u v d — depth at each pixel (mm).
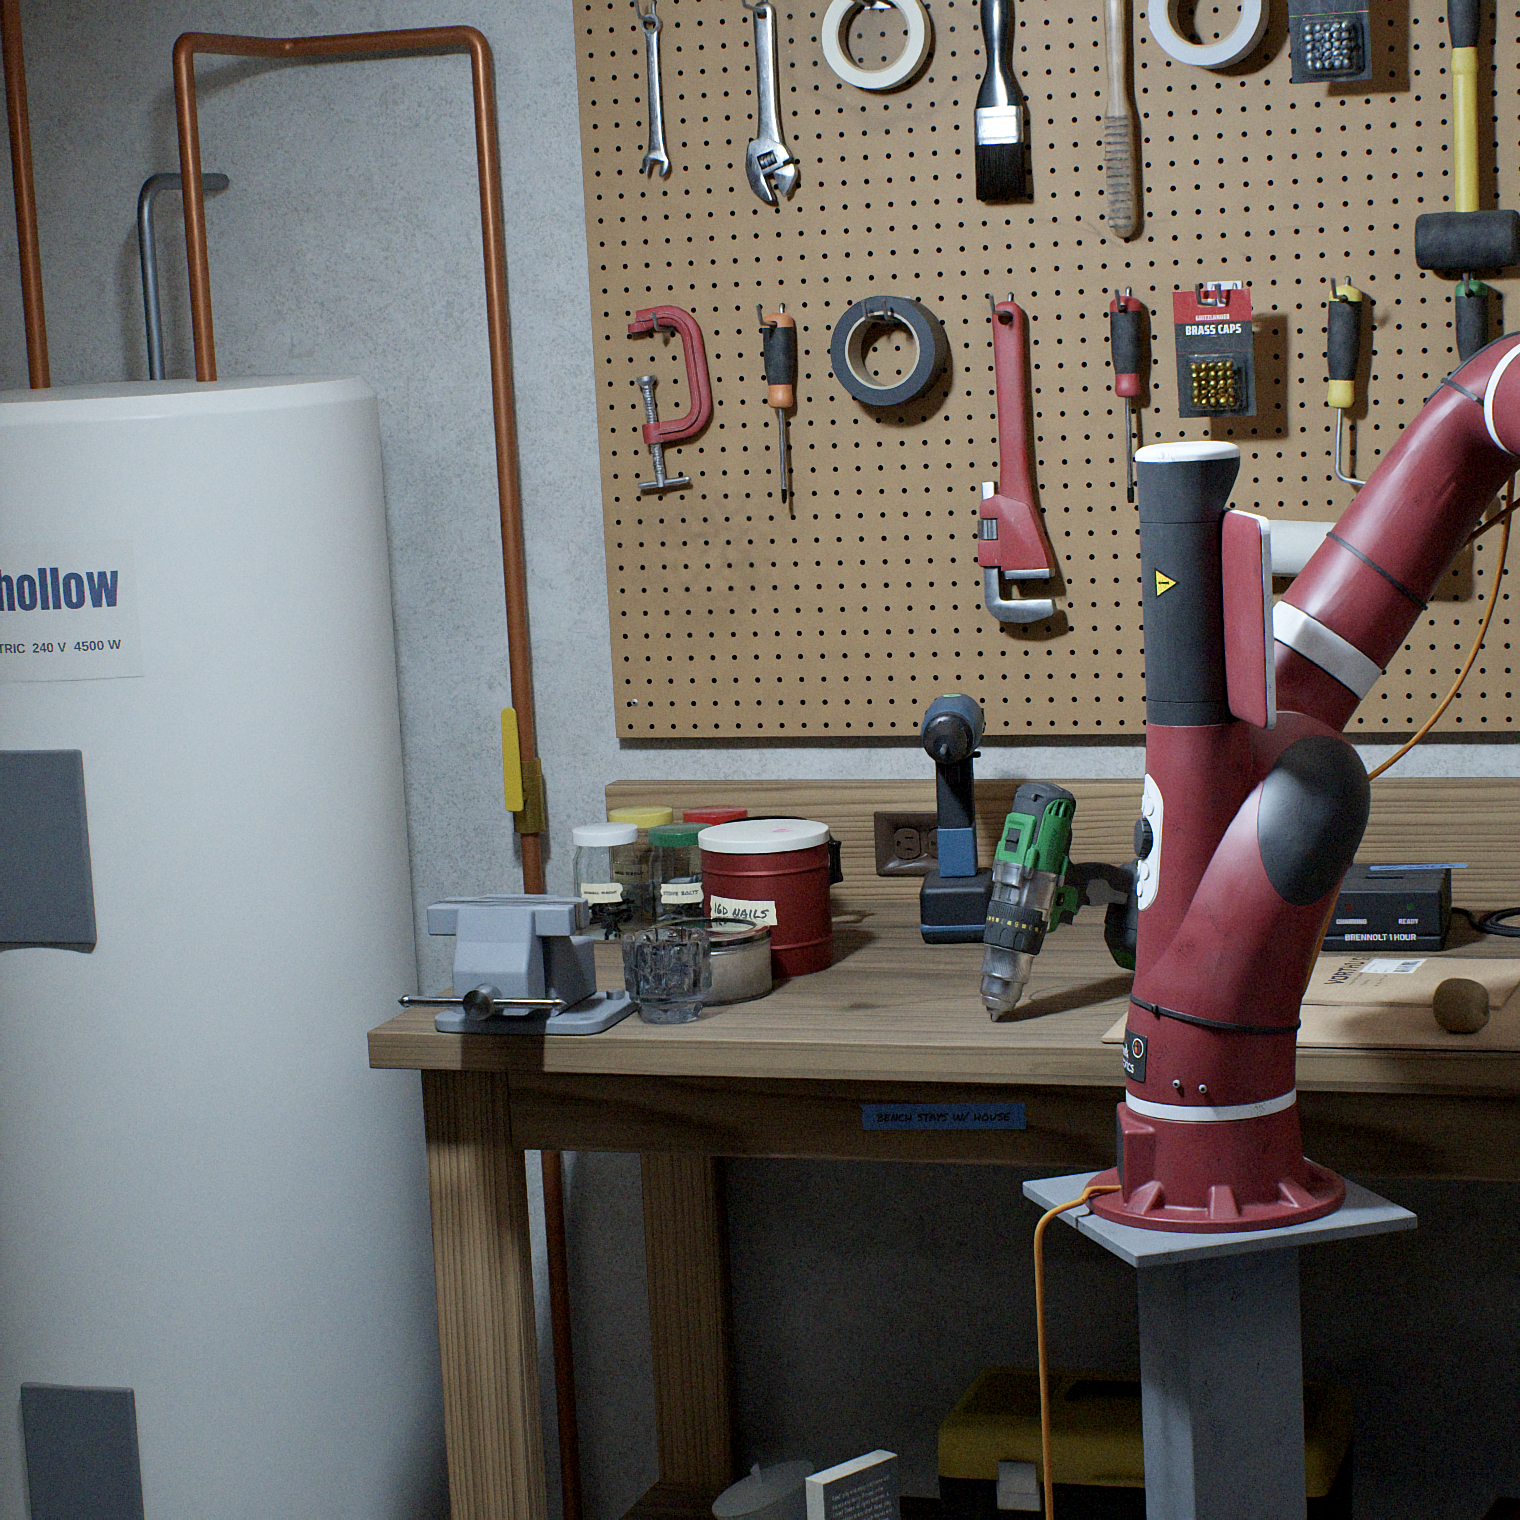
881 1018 3329
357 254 4033
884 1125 3293
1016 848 3270
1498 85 3590
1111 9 3677
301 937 3713
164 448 3587
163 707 3620
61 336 4167
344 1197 3776
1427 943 3492
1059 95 3731
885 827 3888
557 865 4072
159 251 4110
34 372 3853
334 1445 3789
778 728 3937
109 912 3643
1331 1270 3859
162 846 3638
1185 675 2800
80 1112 3679
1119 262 3738
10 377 4196
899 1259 4014
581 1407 4168
